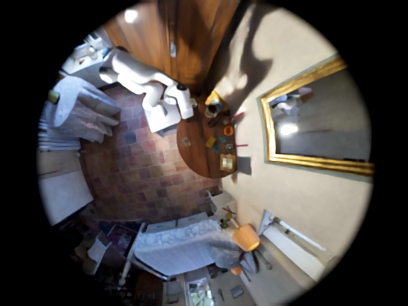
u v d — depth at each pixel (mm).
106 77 152
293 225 342
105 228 908
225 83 825
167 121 823
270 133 483
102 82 575
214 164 887
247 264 760
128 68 168
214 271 1425
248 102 626
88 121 492
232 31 335
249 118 681
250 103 609
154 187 1333
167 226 1304
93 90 419
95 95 477
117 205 1068
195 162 816
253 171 779
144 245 743
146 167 1255
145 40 245
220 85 937
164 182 1390
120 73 189
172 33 256
